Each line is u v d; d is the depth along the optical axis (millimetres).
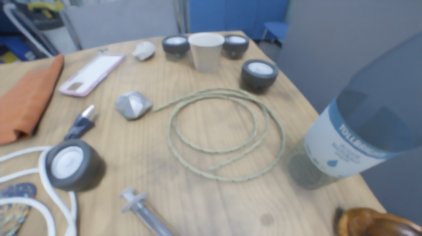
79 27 452
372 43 198
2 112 228
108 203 155
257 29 1783
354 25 215
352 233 125
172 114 226
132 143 206
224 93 265
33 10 997
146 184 172
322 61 308
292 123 234
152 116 236
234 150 199
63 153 150
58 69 299
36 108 216
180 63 329
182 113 241
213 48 261
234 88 281
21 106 238
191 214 154
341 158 104
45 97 240
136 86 279
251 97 255
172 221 149
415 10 156
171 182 176
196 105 252
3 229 129
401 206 202
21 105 240
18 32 1426
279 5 1555
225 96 259
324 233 138
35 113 210
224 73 309
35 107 215
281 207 159
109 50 376
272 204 162
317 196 165
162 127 224
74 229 125
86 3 1397
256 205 161
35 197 150
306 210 156
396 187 204
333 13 242
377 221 109
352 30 221
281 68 454
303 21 319
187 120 233
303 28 327
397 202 205
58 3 985
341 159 105
